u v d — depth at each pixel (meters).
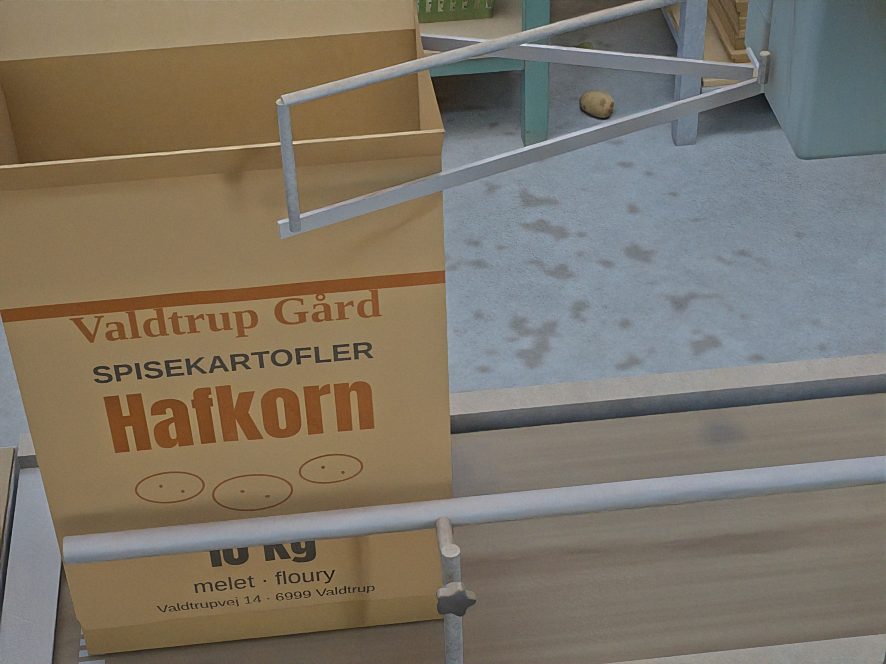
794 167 2.696
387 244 1.155
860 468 1.296
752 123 2.803
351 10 1.246
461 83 2.931
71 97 1.254
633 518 1.508
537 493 1.282
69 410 1.217
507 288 2.465
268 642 1.406
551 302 2.436
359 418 1.255
